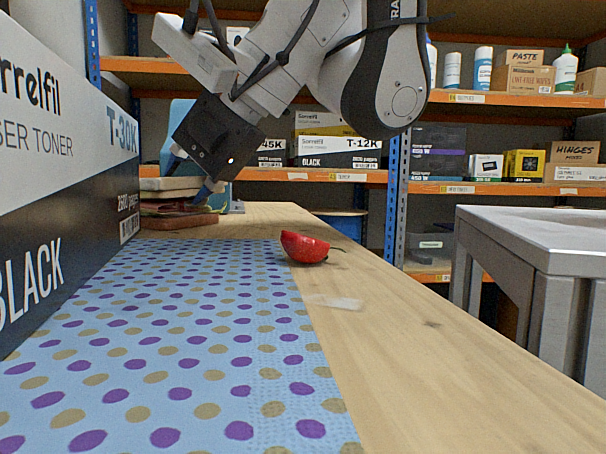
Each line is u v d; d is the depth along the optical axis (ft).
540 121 6.459
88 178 0.749
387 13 1.110
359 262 0.978
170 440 0.307
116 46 5.244
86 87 0.742
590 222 1.202
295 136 5.288
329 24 1.284
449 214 6.625
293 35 1.276
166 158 1.965
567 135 6.592
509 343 0.508
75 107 0.676
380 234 6.541
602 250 0.712
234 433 0.317
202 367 0.424
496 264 1.097
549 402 0.376
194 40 1.057
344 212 5.074
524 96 4.800
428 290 0.743
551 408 0.366
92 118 0.781
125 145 1.120
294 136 5.331
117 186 1.008
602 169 5.370
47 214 0.548
